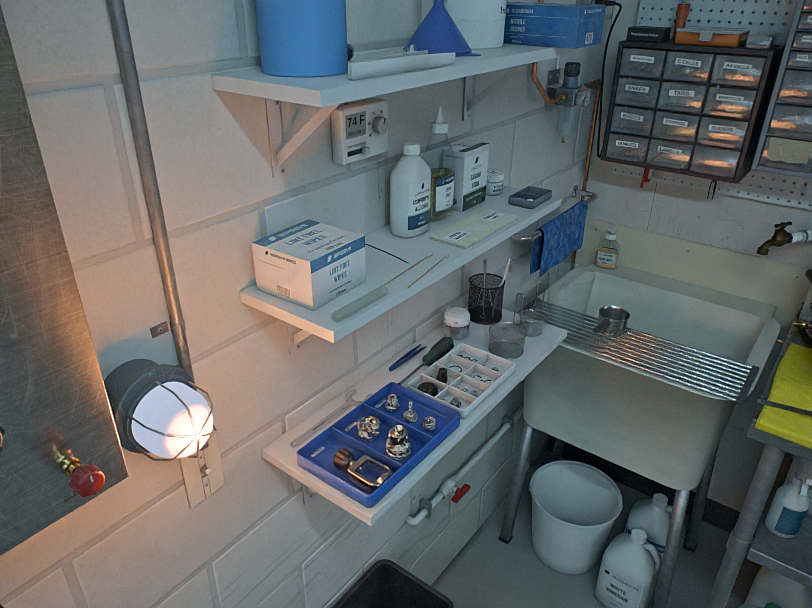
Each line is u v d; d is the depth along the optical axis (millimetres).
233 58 835
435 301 1468
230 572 1154
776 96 1477
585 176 1968
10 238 563
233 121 864
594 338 1622
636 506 2032
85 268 757
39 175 566
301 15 757
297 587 1355
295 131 960
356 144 1038
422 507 1723
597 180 2010
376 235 1172
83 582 892
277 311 921
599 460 2426
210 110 829
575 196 1976
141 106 730
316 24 767
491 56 1002
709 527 2210
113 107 727
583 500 2163
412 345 1431
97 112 712
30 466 643
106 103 717
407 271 1032
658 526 1943
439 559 1980
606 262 2013
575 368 1650
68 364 643
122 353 833
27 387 616
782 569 1449
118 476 736
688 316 1872
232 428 1044
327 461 1084
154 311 853
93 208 741
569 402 1712
